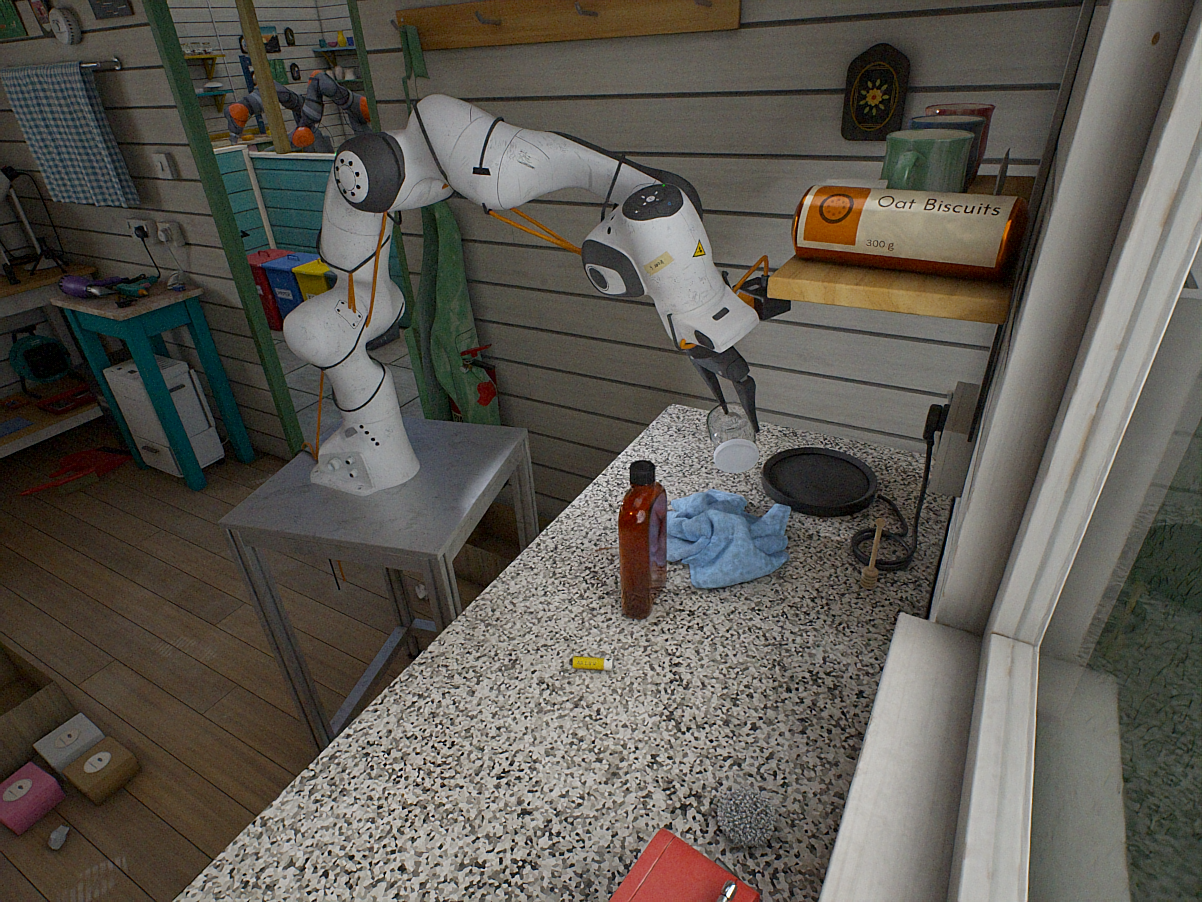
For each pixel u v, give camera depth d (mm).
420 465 1440
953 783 499
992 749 468
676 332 857
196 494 2930
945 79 1248
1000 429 524
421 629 1979
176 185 2566
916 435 1589
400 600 1934
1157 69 389
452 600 1261
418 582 2362
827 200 622
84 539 2696
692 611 914
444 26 1677
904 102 1284
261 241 4684
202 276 2766
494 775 725
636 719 775
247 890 640
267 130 7636
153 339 3034
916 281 597
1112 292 409
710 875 489
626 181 904
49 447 3381
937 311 572
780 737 744
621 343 1889
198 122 2404
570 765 730
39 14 2467
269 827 691
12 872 1582
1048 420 504
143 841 1627
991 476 545
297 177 4354
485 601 953
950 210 567
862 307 602
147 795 1730
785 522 1015
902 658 599
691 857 501
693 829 664
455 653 875
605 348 1921
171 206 2646
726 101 1454
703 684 811
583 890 622
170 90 2331
